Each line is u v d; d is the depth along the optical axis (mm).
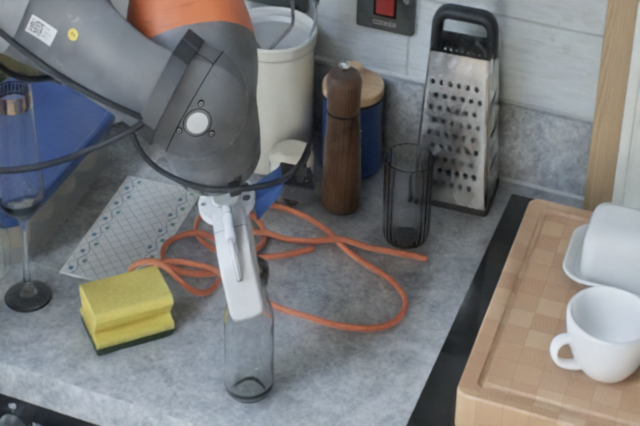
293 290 1881
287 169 1604
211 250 1940
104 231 1970
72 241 1954
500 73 2047
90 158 2072
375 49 2105
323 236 1976
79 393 1729
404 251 1939
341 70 1956
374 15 2075
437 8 2044
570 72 2008
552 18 1987
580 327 1691
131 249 1939
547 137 2045
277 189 1591
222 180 1529
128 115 1412
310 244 1961
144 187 2056
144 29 1450
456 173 2102
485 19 1939
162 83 1404
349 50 2122
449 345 1794
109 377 1740
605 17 1959
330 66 2129
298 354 1781
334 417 1694
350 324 1817
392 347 1796
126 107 1410
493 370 1671
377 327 1816
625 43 1936
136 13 1463
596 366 1633
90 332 1784
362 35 2104
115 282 1801
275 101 2039
